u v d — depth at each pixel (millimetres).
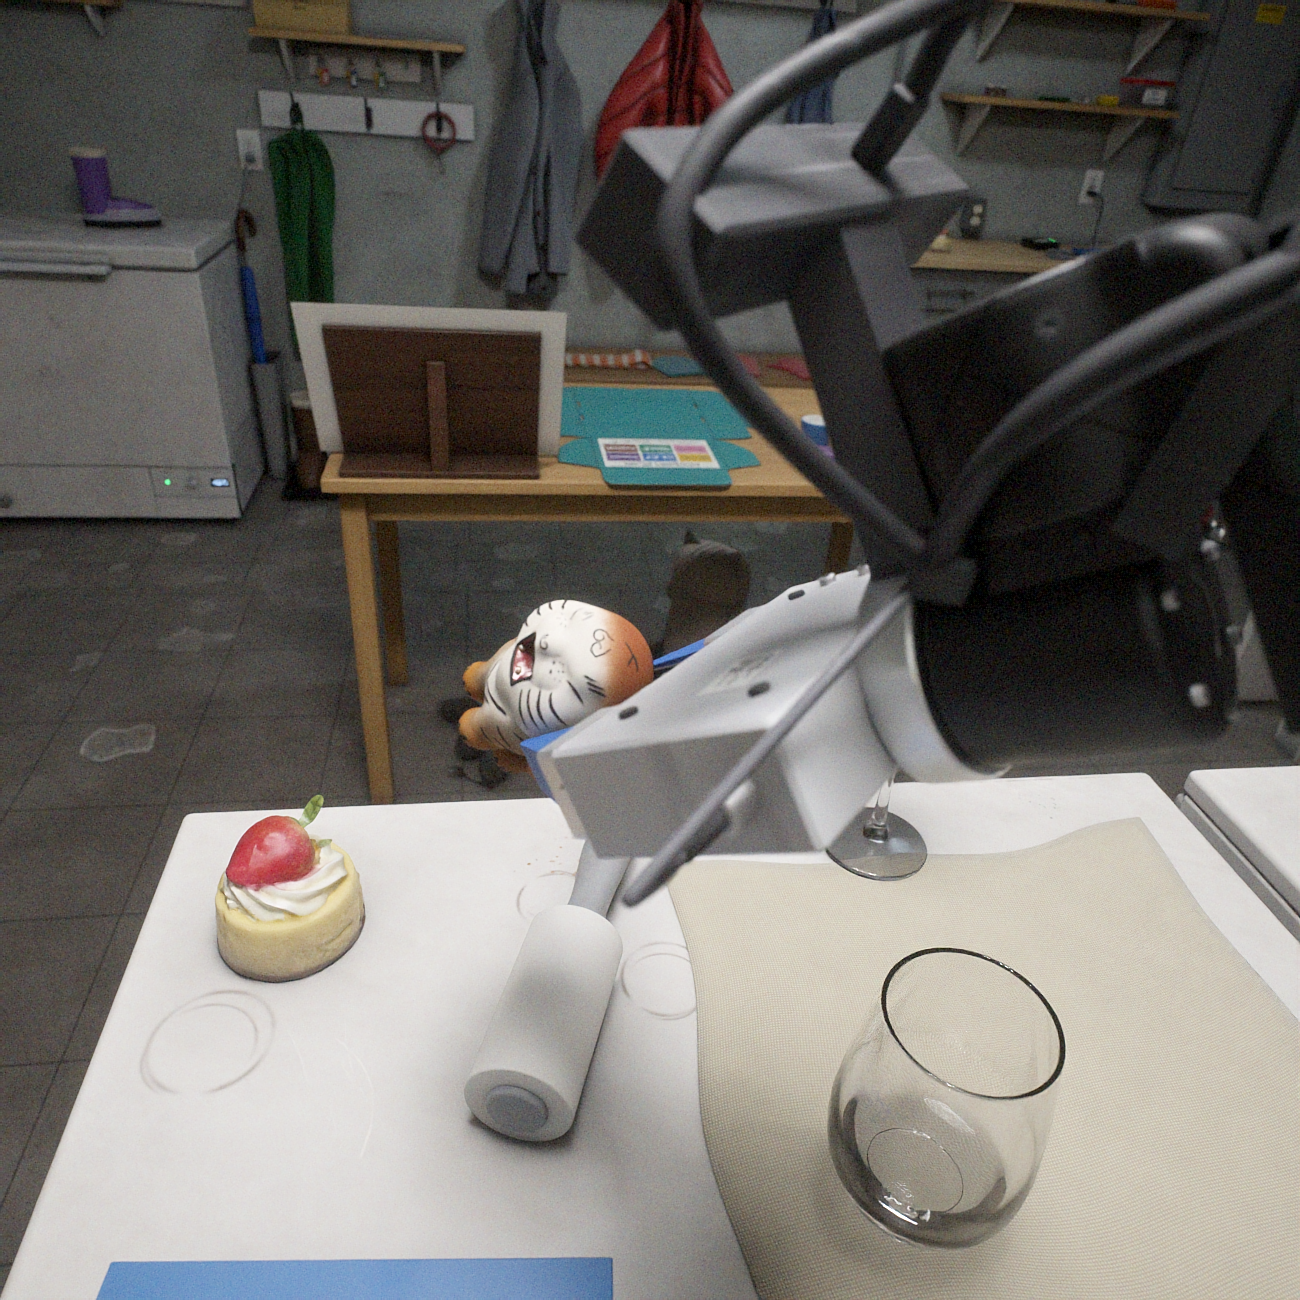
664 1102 472
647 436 1919
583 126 3208
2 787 2038
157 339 2818
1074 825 670
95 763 2123
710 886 596
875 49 199
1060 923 590
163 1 2872
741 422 2034
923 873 618
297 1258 401
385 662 2541
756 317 3629
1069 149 3473
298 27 2843
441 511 1751
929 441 213
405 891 576
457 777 2169
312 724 2295
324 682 2444
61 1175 423
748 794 221
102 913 1774
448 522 3293
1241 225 183
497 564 3057
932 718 232
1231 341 171
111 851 1906
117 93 2975
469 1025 501
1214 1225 439
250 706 2338
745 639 305
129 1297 333
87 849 1906
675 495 1745
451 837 617
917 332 201
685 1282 404
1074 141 3461
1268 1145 475
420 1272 347
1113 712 207
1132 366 169
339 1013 502
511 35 3044
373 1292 340
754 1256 414
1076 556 207
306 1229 411
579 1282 348
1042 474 195
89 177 2791
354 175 3186
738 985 534
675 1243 417
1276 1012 544
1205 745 210
